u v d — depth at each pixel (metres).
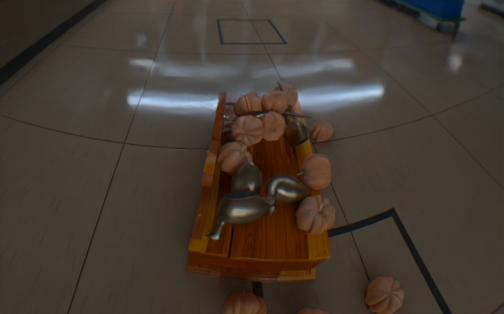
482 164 0.281
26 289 0.170
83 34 1.375
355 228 0.304
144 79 0.958
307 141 0.482
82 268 0.252
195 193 0.468
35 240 0.283
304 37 1.350
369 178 0.426
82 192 0.440
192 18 1.683
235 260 0.249
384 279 0.150
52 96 0.795
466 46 0.992
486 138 0.351
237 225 0.301
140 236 0.349
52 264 0.241
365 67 0.972
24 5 0.958
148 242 0.336
